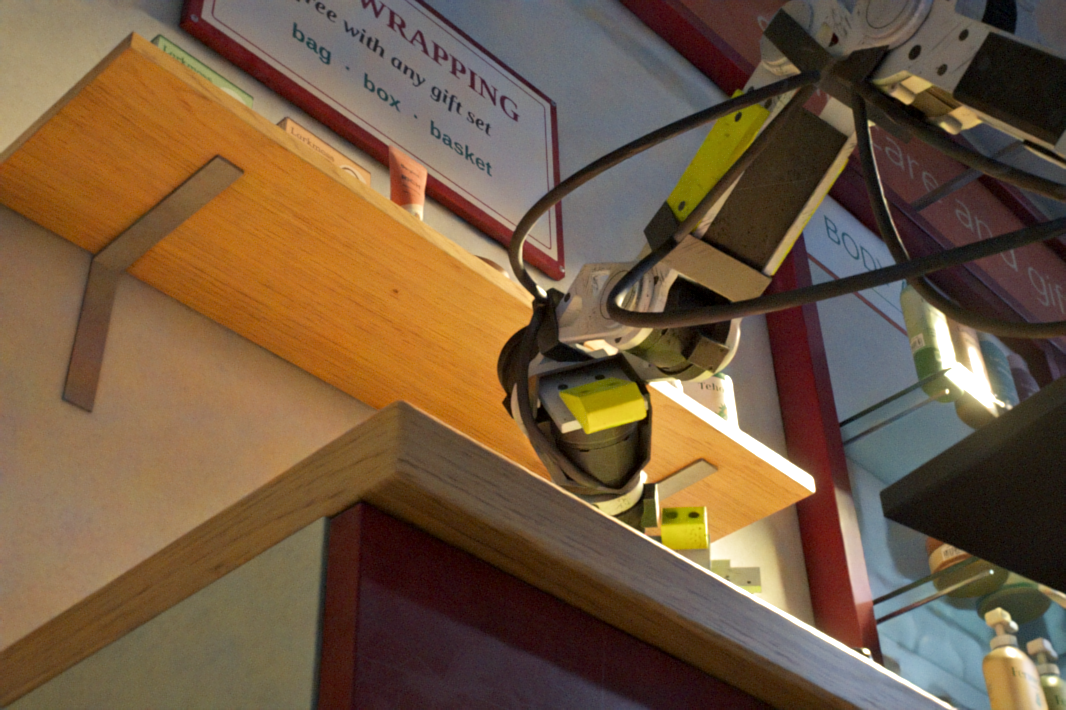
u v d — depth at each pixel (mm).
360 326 1326
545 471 1506
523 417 945
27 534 1077
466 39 1856
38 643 670
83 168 1169
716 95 2408
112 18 1405
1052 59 717
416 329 1332
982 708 2041
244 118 1142
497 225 1709
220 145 1157
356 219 1225
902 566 2061
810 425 2004
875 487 2114
